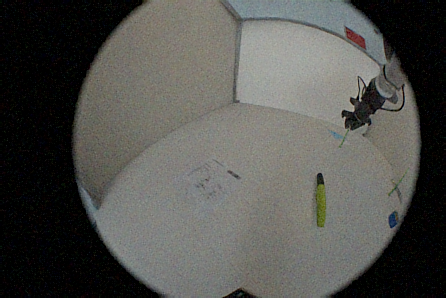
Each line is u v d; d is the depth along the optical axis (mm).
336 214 126
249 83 783
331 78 534
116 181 115
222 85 646
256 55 636
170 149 267
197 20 206
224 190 182
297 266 63
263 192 185
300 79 640
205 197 164
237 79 781
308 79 617
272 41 533
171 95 308
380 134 378
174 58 243
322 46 416
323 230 106
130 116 171
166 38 159
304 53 513
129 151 185
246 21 461
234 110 652
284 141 358
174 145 286
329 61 465
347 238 72
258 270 66
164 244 72
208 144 308
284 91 734
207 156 261
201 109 517
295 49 519
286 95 746
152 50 144
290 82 680
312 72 575
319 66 525
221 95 675
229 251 91
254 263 76
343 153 318
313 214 138
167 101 300
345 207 133
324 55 455
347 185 183
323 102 662
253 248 97
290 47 522
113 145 124
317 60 504
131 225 64
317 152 313
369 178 186
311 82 620
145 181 157
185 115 416
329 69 502
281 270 62
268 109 755
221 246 96
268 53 602
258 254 89
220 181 199
